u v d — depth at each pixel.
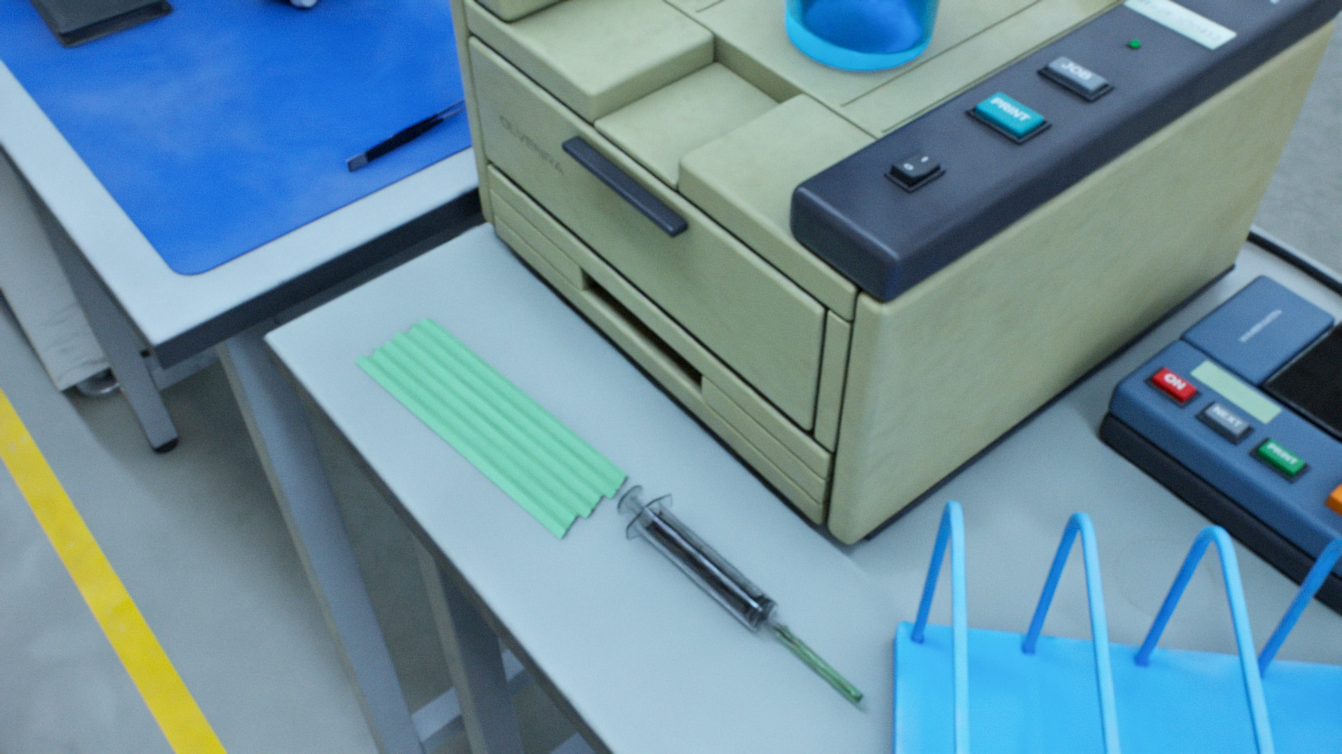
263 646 1.719
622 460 0.774
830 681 0.672
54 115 1.017
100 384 2.024
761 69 0.711
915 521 0.741
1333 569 0.678
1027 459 0.770
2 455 1.949
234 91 1.035
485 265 0.893
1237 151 0.741
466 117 1.007
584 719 0.663
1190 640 0.685
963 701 0.497
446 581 1.036
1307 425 0.717
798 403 0.670
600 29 0.731
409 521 0.763
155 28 1.099
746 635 0.691
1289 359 0.755
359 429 0.794
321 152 0.979
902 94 0.684
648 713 0.661
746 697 0.666
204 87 1.039
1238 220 0.814
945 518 0.587
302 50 1.073
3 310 2.164
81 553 1.825
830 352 0.625
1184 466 0.733
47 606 1.766
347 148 0.982
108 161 0.976
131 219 0.930
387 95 1.028
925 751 0.625
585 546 0.732
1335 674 0.650
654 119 0.703
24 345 2.107
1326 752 0.622
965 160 0.595
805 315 0.623
